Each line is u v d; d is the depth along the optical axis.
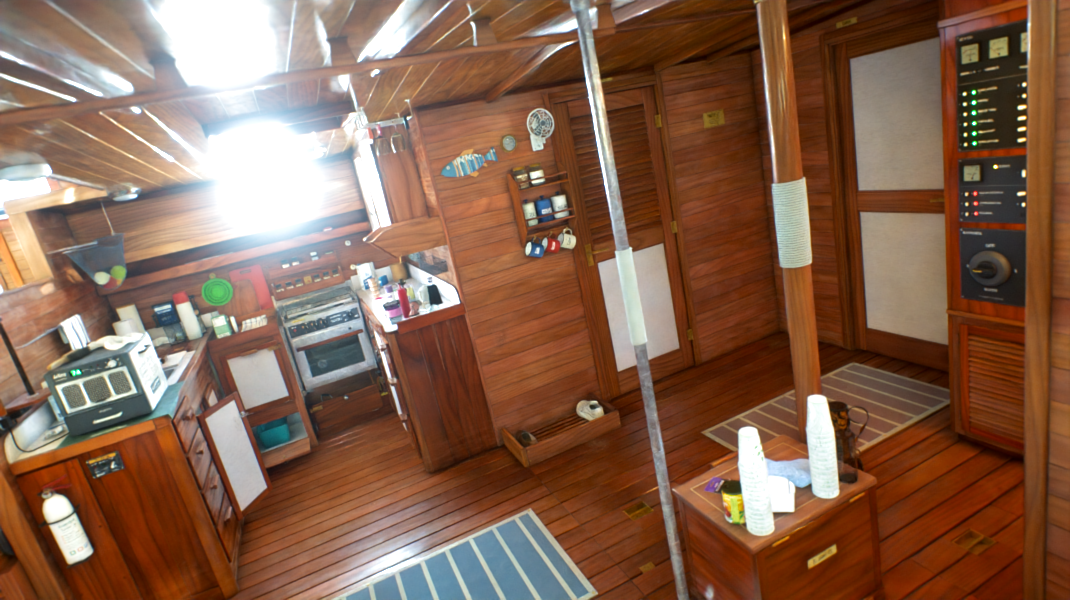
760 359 4.014
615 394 3.895
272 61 1.632
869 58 3.218
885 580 2.061
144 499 2.518
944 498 2.385
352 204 4.378
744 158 4.024
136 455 2.480
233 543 2.916
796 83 3.651
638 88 3.608
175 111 2.045
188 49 1.287
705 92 3.810
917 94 3.041
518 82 2.837
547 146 3.420
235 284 4.259
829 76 3.419
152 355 2.759
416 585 2.537
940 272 3.204
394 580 2.598
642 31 2.581
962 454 2.624
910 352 3.503
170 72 1.349
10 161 2.176
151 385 2.612
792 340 2.098
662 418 3.507
